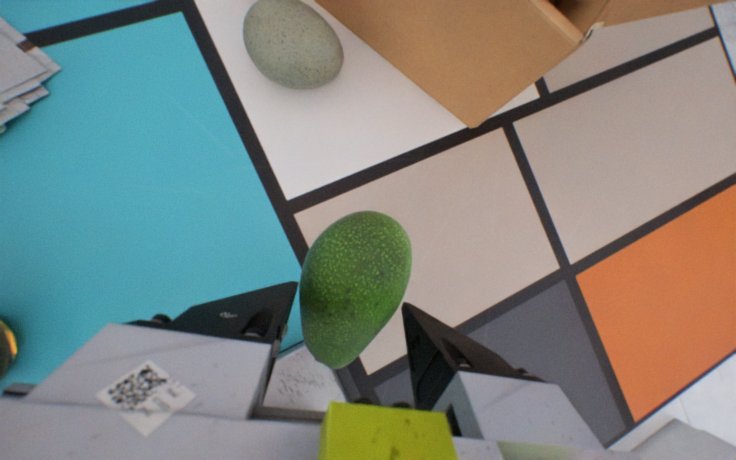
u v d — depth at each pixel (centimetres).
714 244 31.0
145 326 7.1
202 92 21.5
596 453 7.7
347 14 22.3
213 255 21.4
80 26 20.1
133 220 20.4
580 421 8.3
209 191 21.4
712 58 31.7
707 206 30.9
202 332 7.5
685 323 29.9
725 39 138.3
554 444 7.3
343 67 23.7
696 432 117.3
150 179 20.7
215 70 21.8
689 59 31.0
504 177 26.3
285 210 22.5
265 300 10.6
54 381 5.3
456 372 8.8
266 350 7.3
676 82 30.6
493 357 10.6
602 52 28.8
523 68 17.4
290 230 22.5
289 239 22.5
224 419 5.5
